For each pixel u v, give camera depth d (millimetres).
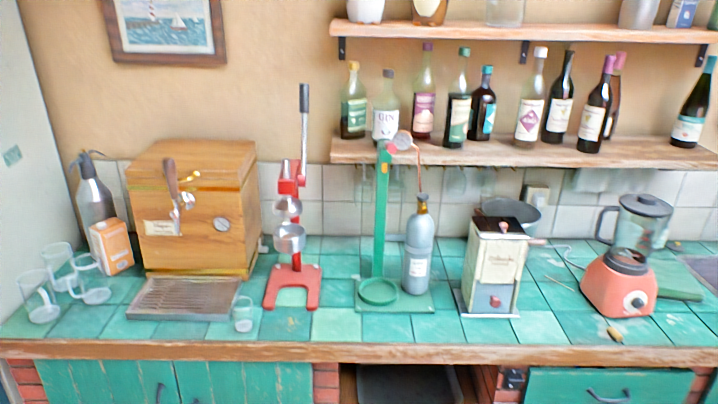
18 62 1489
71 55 1568
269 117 1665
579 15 1519
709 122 1680
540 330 1391
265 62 1581
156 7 1496
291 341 1329
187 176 1409
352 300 1500
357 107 1530
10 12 1451
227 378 1389
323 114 1661
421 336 1358
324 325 1392
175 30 1527
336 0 1496
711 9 1513
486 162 1466
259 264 1671
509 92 1629
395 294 1483
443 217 1827
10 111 1458
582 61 1584
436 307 1477
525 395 1426
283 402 1434
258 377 1388
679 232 1861
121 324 1378
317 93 1628
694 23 1532
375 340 1340
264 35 1542
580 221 1837
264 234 1858
